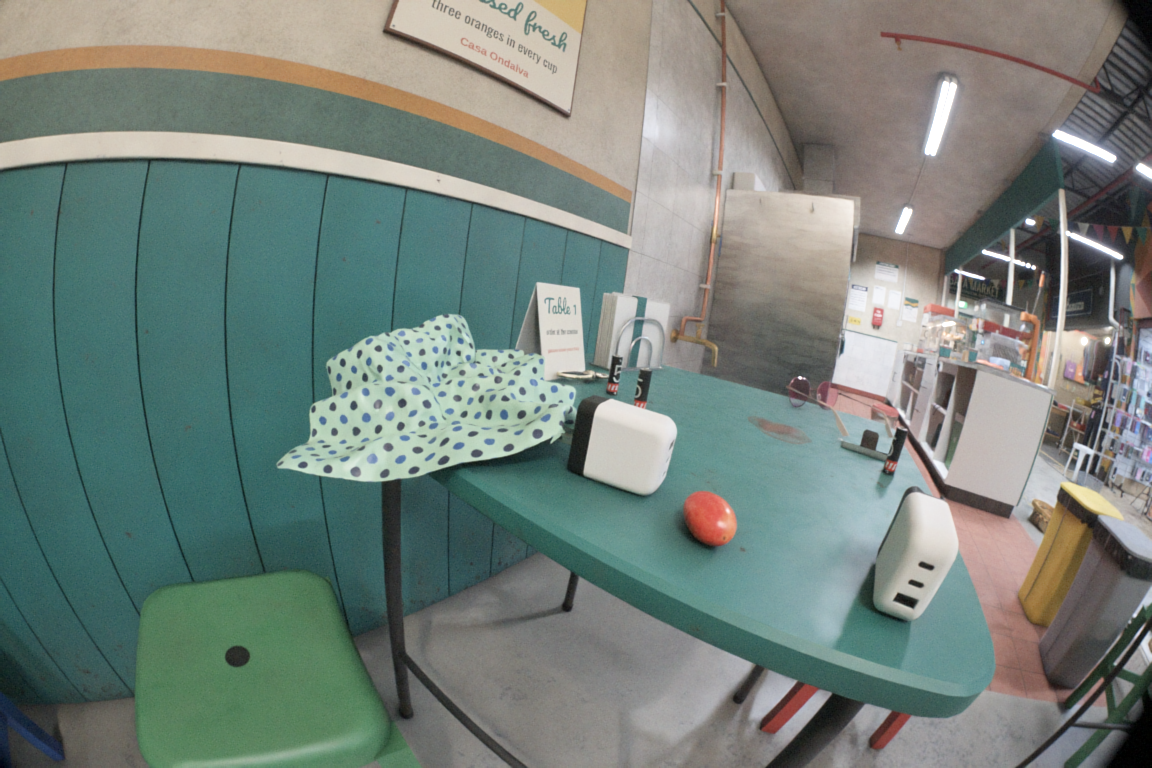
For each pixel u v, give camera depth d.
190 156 0.330
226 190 0.395
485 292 0.815
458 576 0.953
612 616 0.946
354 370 0.313
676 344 1.623
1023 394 1.229
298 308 0.536
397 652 0.495
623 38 0.928
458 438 0.260
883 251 4.767
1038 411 1.135
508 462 0.265
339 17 0.412
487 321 0.839
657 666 0.768
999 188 1.728
